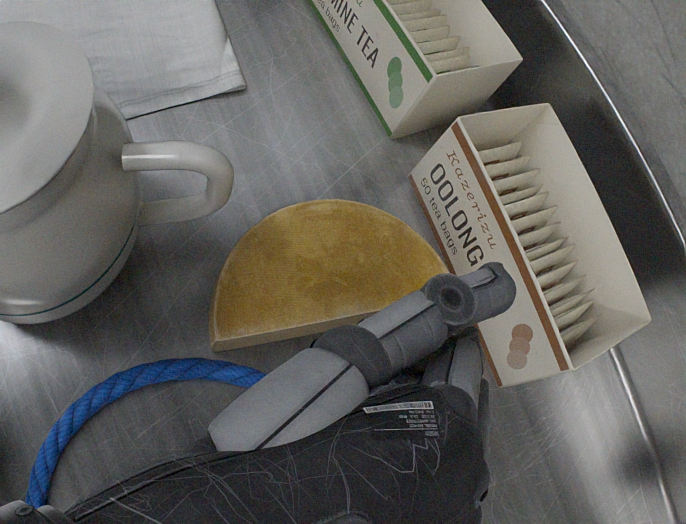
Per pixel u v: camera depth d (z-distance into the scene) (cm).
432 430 10.2
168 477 8.4
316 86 36.1
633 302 30.1
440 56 34.6
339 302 28.4
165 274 29.0
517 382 30.8
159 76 32.3
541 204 34.0
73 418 24.0
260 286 27.5
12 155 15.5
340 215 30.4
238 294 27.0
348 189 34.2
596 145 32.9
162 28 33.6
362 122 36.3
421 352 12.5
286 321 27.2
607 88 30.9
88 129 18.3
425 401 10.7
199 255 30.0
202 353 28.3
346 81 37.1
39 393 24.7
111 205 21.1
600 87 30.9
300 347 30.1
